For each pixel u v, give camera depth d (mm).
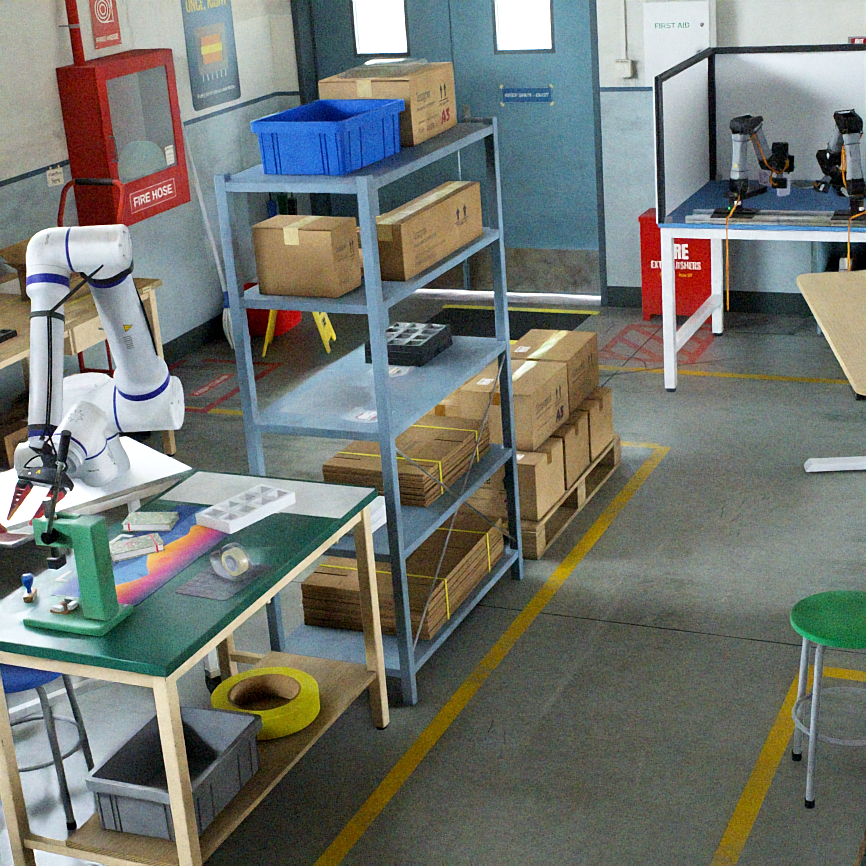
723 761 4465
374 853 4175
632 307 8837
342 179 4419
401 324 5412
